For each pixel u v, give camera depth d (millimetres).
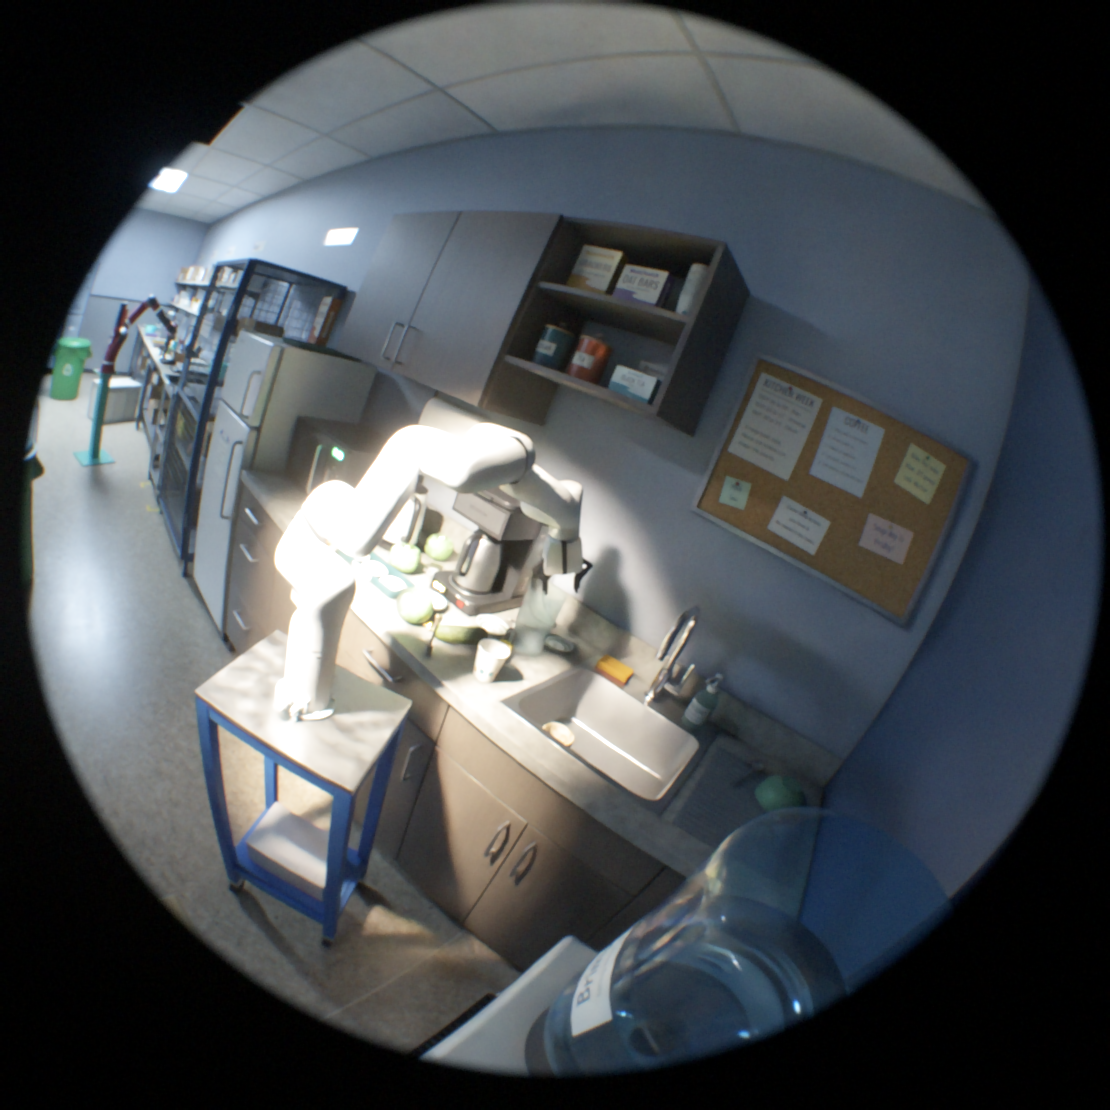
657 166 1353
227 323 1809
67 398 3190
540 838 936
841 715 1136
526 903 968
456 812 1068
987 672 548
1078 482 404
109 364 2386
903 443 1028
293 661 742
